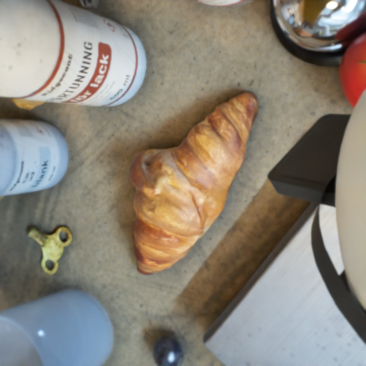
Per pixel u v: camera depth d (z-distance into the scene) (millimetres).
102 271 441
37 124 426
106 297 441
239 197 388
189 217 352
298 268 332
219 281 399
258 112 378
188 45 396
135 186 385
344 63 315
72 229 450
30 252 470
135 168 364
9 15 279
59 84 325
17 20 282
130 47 384
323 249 82
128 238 428
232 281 395
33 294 472
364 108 71
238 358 352
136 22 412
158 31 405
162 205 353
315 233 86
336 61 350
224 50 385
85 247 446
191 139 364
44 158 412
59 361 465
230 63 384
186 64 398
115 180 430
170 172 355
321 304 328
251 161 383
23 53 287
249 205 385
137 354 433
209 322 405
